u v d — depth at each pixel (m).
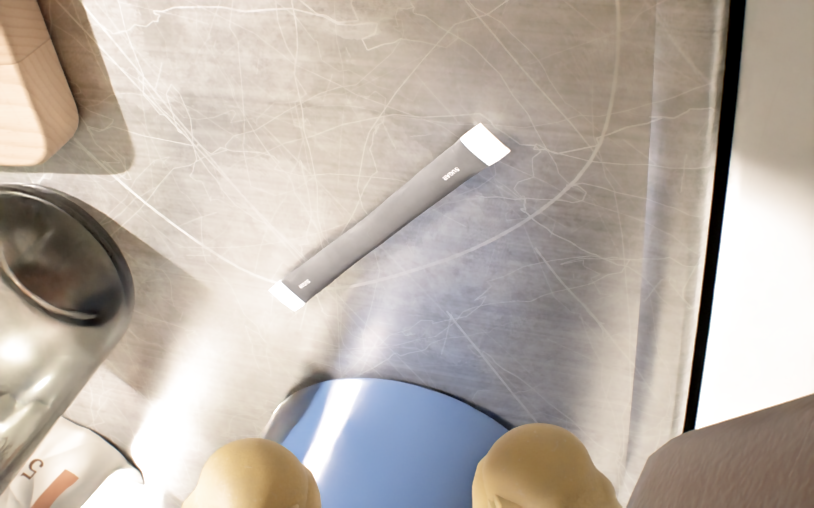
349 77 0.297
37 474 0.439
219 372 0.402
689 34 0.252
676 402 0.329
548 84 0.277
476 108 0.289
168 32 0.310
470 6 0.271
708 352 0.315
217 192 0.343
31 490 0.433
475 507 0.169
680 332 0.310
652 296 0.306
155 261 0.375
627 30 0.259
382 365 0.367
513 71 0.278
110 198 0.363
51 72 0.326
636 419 0.340
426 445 0.342
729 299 0.298
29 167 0.368
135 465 0.467
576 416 0.349
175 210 0.355
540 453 0.161
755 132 0.263
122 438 0.457
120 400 0.438
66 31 0.323
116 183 0.357
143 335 0.404
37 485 0.436
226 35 0.303
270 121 0.317
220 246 0.358
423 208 0.309
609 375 0.333
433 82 0.289
